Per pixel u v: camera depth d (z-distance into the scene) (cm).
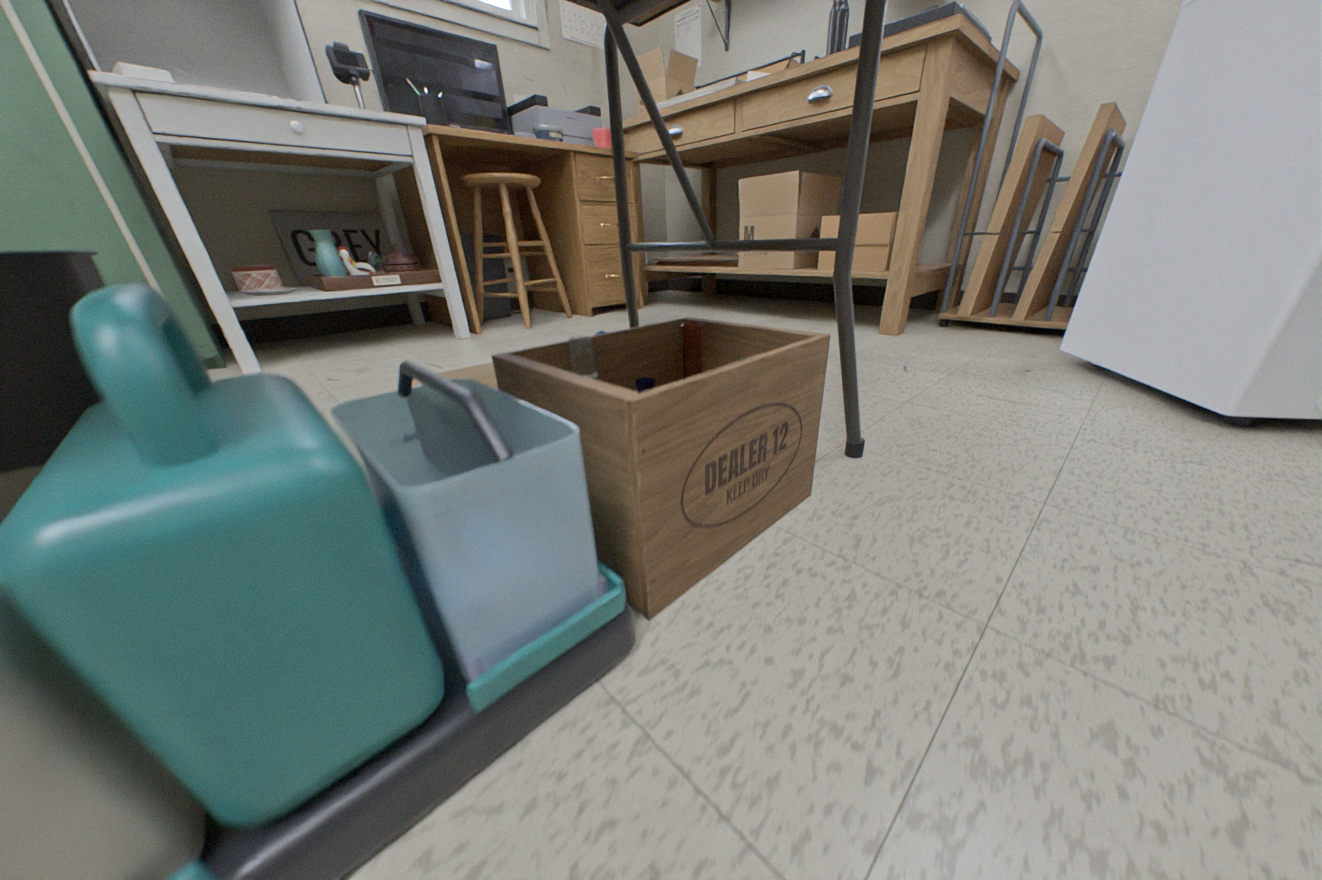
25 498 17.7
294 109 132.1
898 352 143.3
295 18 137.6
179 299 137.1
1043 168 161.2
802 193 180.6
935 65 132.3
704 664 40.4
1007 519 59.2
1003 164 182.3
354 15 180.0
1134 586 47.6
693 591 48.8
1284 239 72.7
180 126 118.7
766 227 195.2
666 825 29.4
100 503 17.1
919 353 141.4
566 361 56.4
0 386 40.1
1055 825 28.8
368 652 24.7
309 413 26.5
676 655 41.3
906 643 41.8
